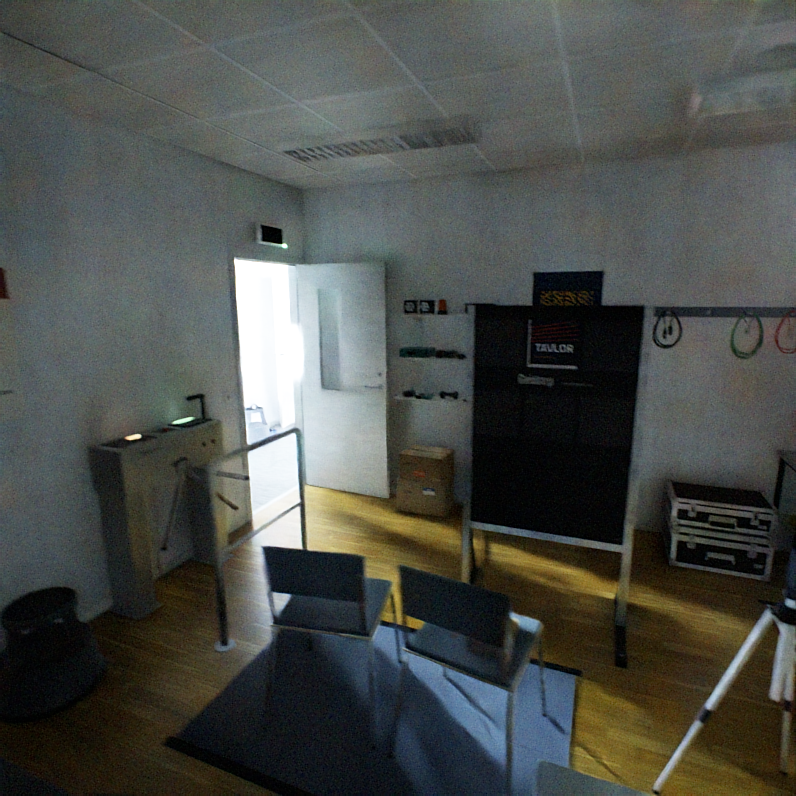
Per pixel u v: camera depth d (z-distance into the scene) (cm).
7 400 234.1
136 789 183.3
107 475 268.4
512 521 279.2
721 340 344.2
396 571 329.5
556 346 385.0
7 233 229.4
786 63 201.2
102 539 285.1
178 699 224.5
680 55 199.8
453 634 193.1
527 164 360.9
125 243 285.3
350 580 189.8
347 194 425.2
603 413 250.8
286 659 248.7
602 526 261.3
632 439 247.5
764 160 317.3
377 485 449.8
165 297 313.7
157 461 283.7
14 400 236.9
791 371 332.7
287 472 519.2
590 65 208.1
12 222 231.0
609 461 253.8
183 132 289.4
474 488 283.9
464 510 288.8
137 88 229.1
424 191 400.6
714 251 336.1
